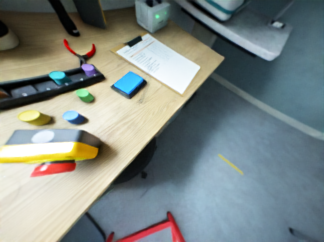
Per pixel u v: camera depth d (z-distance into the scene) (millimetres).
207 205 866
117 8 493
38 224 166
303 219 1007
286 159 1260
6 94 223
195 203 852
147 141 248
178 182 888
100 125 240
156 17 440
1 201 171
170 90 343
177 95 340
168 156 966
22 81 235
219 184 961
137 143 240
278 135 1411
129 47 382
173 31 521
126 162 218
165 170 906
